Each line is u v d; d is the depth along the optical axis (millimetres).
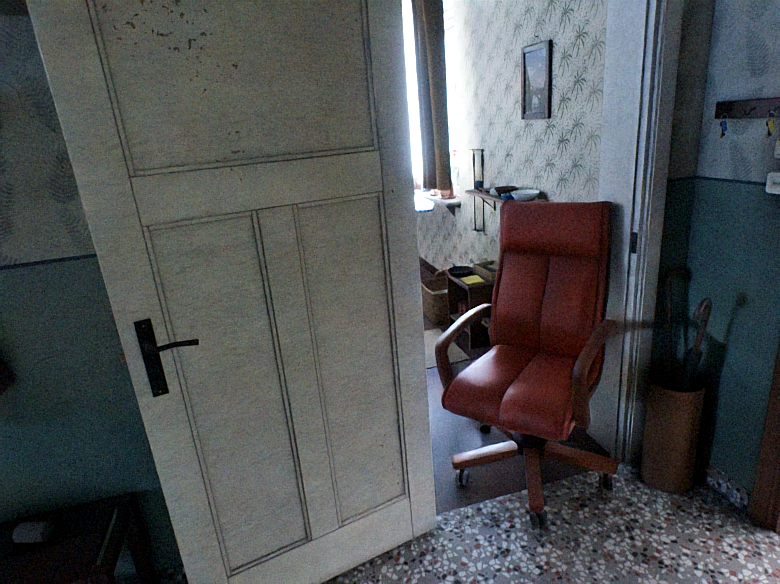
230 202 1331
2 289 1411
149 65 1182
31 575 1375
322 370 1603
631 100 1871
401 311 1671
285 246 1431
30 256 1406
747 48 1673
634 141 1874
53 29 1074
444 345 2000
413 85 4282
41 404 1529
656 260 1987
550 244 2142
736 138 1762
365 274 1589
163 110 1219
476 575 1794
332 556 1795
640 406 2195
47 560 1421
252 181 1344
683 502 2040
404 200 1572
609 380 2271
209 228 1336
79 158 1152
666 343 2080
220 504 1553
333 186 1453
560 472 2264
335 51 1374
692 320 2077
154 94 1202
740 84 1716
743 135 1735
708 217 1924
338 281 1551
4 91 1283
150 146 1225
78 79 1115
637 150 1876
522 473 2278
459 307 3802
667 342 2075
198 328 1388
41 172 1356
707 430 2094
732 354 1918
